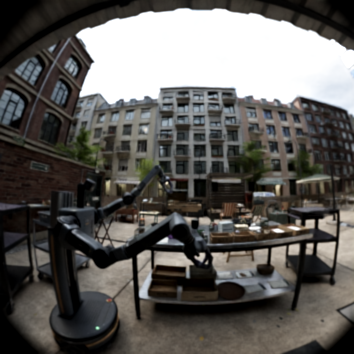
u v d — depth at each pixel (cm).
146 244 57.2
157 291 109.0
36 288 94.0
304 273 123.2
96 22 43.6
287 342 55.6
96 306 81.5
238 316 98.4
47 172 262.4
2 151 148.5
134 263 106.0
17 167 183.0
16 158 179.9
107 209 111.3
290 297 107.3
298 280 94.2
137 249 56.6
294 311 85.5
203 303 100.6
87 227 83.4
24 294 76.9
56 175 291.8
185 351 64.7
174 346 69.3
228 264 216.7
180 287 125.1
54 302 86.8
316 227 170.7
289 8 31.3
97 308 79.6
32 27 32.6
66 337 44.5
